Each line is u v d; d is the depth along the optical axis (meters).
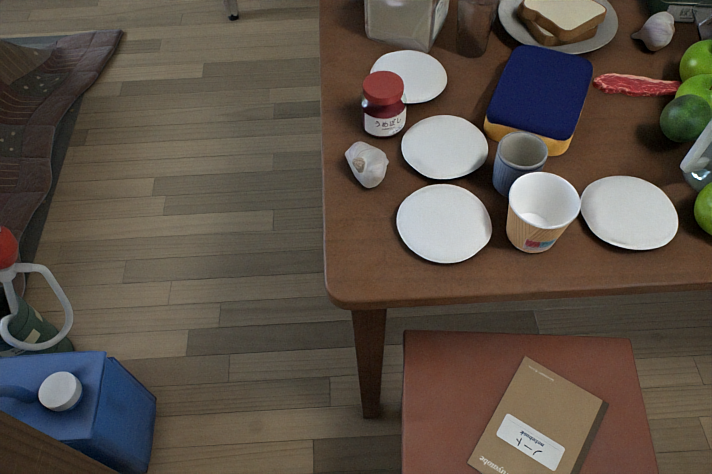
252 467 1.301
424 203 0.796
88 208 1.714
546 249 0.771
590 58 0.991
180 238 1.648
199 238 1.646
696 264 0.764
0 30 2.188
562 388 0.945
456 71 0.981
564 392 0.942
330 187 0.849
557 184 0.753
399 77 0.852
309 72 2.020
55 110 1.914
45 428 1.048
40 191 1.726
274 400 1.384
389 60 0.960
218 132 1.872
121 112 1.932
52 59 2.028
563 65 0.907
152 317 1.513
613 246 0.782
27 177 1.757
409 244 0.775
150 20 2.201
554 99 0.867
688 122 0.801
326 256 0.784
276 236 1.644
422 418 0.928
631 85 0.937
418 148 0.853
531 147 0.802
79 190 1.752
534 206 0.796
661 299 1.508
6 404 1.074
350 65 0.995
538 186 0.767
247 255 1.611
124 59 2.080
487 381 0.959
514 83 0.888
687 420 1.337
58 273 1.593
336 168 0.869
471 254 0.764
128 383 1.219
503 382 0.957
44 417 1.059
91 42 2.103
